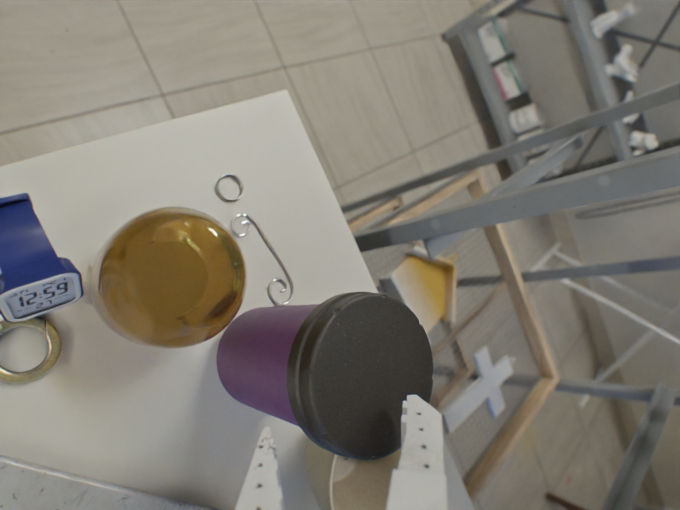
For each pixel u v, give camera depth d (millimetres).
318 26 1571
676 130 1804
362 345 199
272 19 1455
